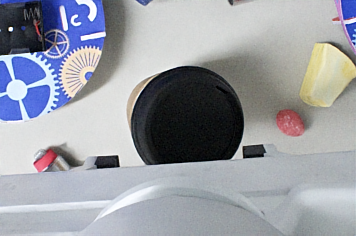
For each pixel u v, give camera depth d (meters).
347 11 0.442
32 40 0.397
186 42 0.455
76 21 0.403
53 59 0.403
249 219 0.151
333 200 0.175
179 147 0.355
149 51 0.450
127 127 0.454
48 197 0.219
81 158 0.449
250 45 0.466
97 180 0.232
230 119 0.357
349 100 0.488
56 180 0.236
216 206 0.152
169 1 0.449
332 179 0.215
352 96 0.489
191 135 0.355
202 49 0.458
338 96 0.486
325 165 0.229
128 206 0.156
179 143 0.354
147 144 0.349
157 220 0.143
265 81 0.472
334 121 0.488
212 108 0.354
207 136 0.357
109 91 0.448
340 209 0.176
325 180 0.215
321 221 0.177
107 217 0.155
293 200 0.178
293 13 0.470
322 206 0.176
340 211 0.176
